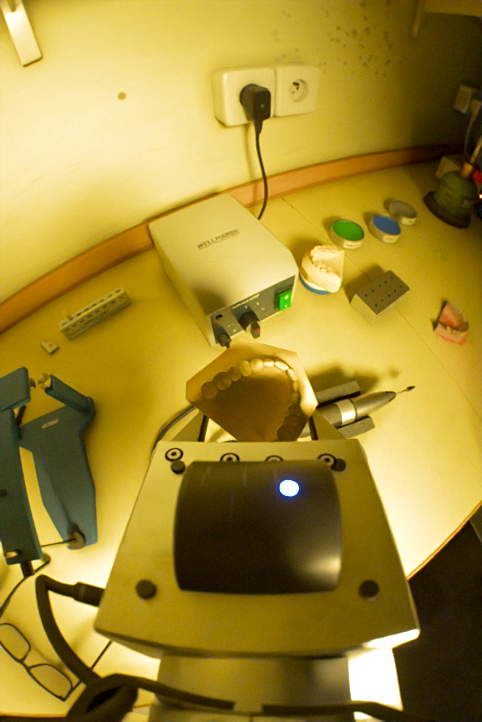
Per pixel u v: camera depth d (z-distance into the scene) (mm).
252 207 501
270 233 335
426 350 358
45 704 161
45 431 327
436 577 781
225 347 378
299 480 77
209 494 75
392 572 63
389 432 316
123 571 71
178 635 54
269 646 50
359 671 265
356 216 482
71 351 391
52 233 355
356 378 349
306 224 474
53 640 55
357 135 461
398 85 368
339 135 447
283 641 51
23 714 141
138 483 310
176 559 65
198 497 74
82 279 439
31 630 219
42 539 278
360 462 104
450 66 332
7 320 405
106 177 334
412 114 449
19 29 114
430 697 495
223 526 68
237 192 457
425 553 247
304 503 70
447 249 443
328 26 238
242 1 185
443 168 517
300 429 171
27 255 357
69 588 81
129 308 416
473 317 377
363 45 277
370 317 371
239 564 63
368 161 522
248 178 457
